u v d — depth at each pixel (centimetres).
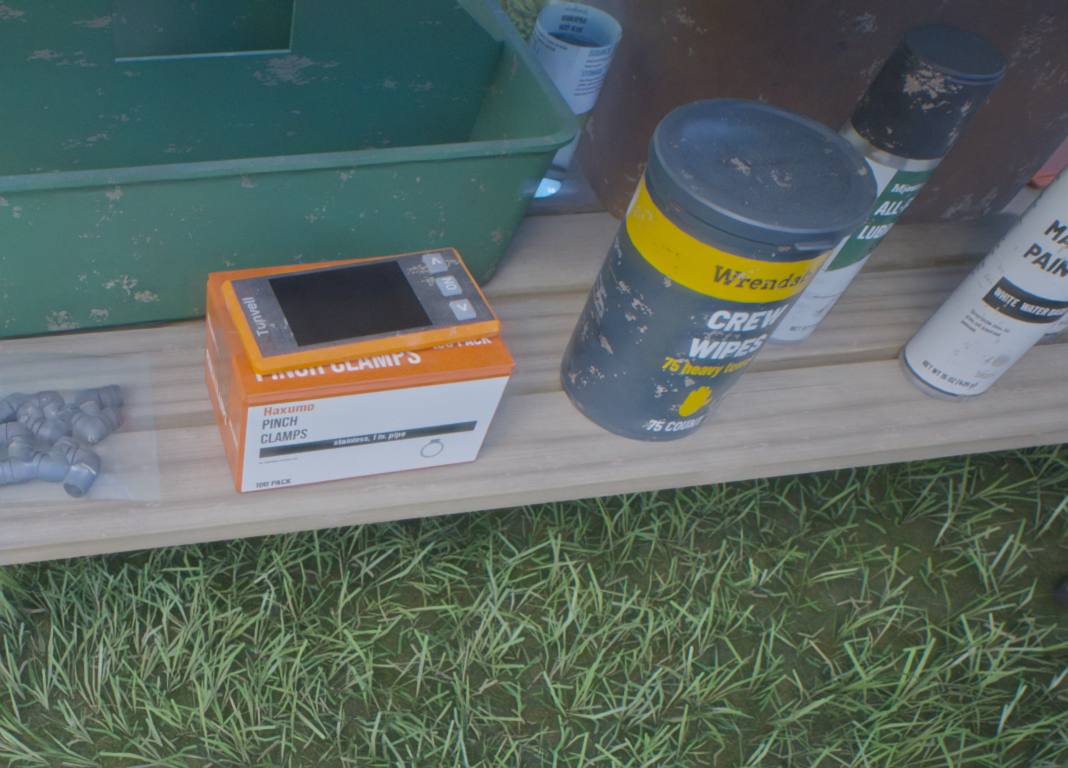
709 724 82.4
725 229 49.6
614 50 68.2
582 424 64.6
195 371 64.7
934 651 89.6
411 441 58.3
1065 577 95.4
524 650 85.8
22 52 59.4
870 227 61.4
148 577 87.7
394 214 62.2
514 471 62.0
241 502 59.0
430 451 59.7
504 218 64.7
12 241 57.5
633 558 92.9
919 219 79.1
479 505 61.7
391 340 52.9
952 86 53.6
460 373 54.1
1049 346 72.4
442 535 92.3
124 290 63.1
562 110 61.2
